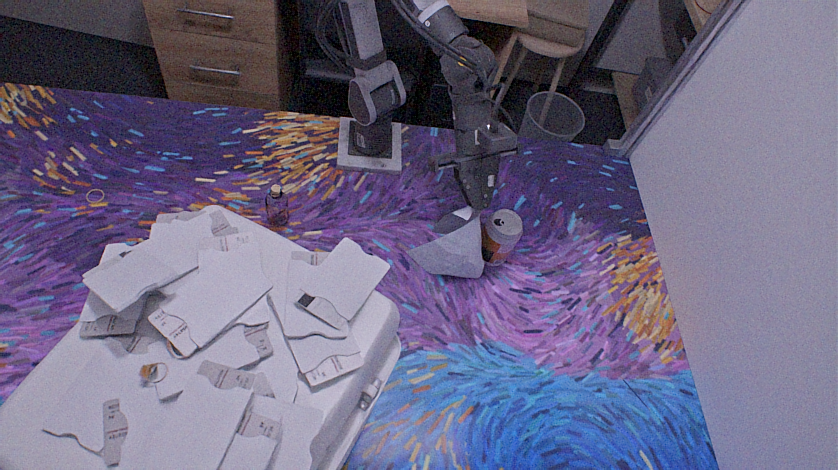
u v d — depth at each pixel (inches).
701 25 60.97
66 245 35.58
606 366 37.92
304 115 45.27
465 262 37.33
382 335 21.66
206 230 22.68
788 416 30.42
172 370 19.27
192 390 18.25
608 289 41.41
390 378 34.76
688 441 36.03
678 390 37.91
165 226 23.45
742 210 35.21
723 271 36.49
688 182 40.86
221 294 20.76
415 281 38.82
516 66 87.00
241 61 71.92
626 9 91.36
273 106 78.84
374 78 38.16
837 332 27.90
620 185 47.47
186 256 21.90
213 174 40.58
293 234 39.08
